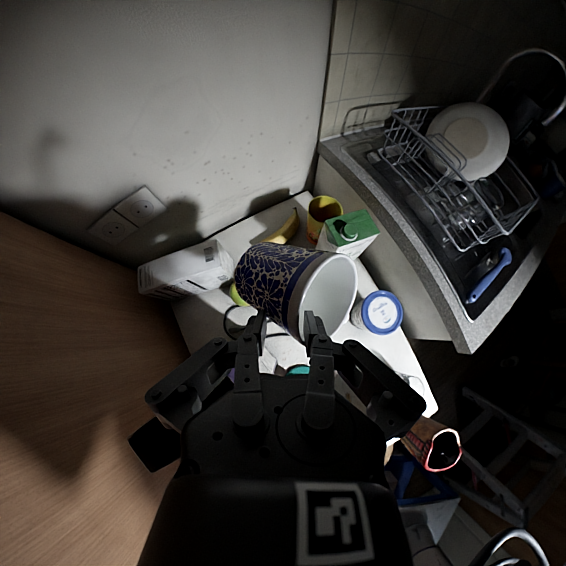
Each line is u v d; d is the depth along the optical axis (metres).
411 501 0.427
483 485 0.534
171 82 0.160
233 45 0.143
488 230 0.258
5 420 0.073
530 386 0.813
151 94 0.162
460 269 0.287
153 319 0.452
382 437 0.052
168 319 0.525
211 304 0.488
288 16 0.119
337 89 0.253
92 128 0.155
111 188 0.254
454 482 0.631
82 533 0.064
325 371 0.080
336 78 0.229
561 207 0.276
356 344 0.102
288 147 0.374
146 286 0.365
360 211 0.302
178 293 0.443
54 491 0.074
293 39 0.153
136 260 0.465
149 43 0.102
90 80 0.103
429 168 0.341
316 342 0.108
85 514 0.082
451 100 0.318
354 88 0.256
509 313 1.002
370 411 0.072
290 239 0.508
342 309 0.175
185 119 0.222
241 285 0.179
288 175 0.467
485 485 0.523
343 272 0.165
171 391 0.074
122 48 0.092
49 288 0.195
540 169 0.257
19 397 0.099
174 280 0.362
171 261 0.371
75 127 0.138
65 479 0.093
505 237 0.285
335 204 0.394
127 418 0.227
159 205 0.346
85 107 0.126
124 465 0.170
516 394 0.835
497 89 0.261
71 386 0.170
